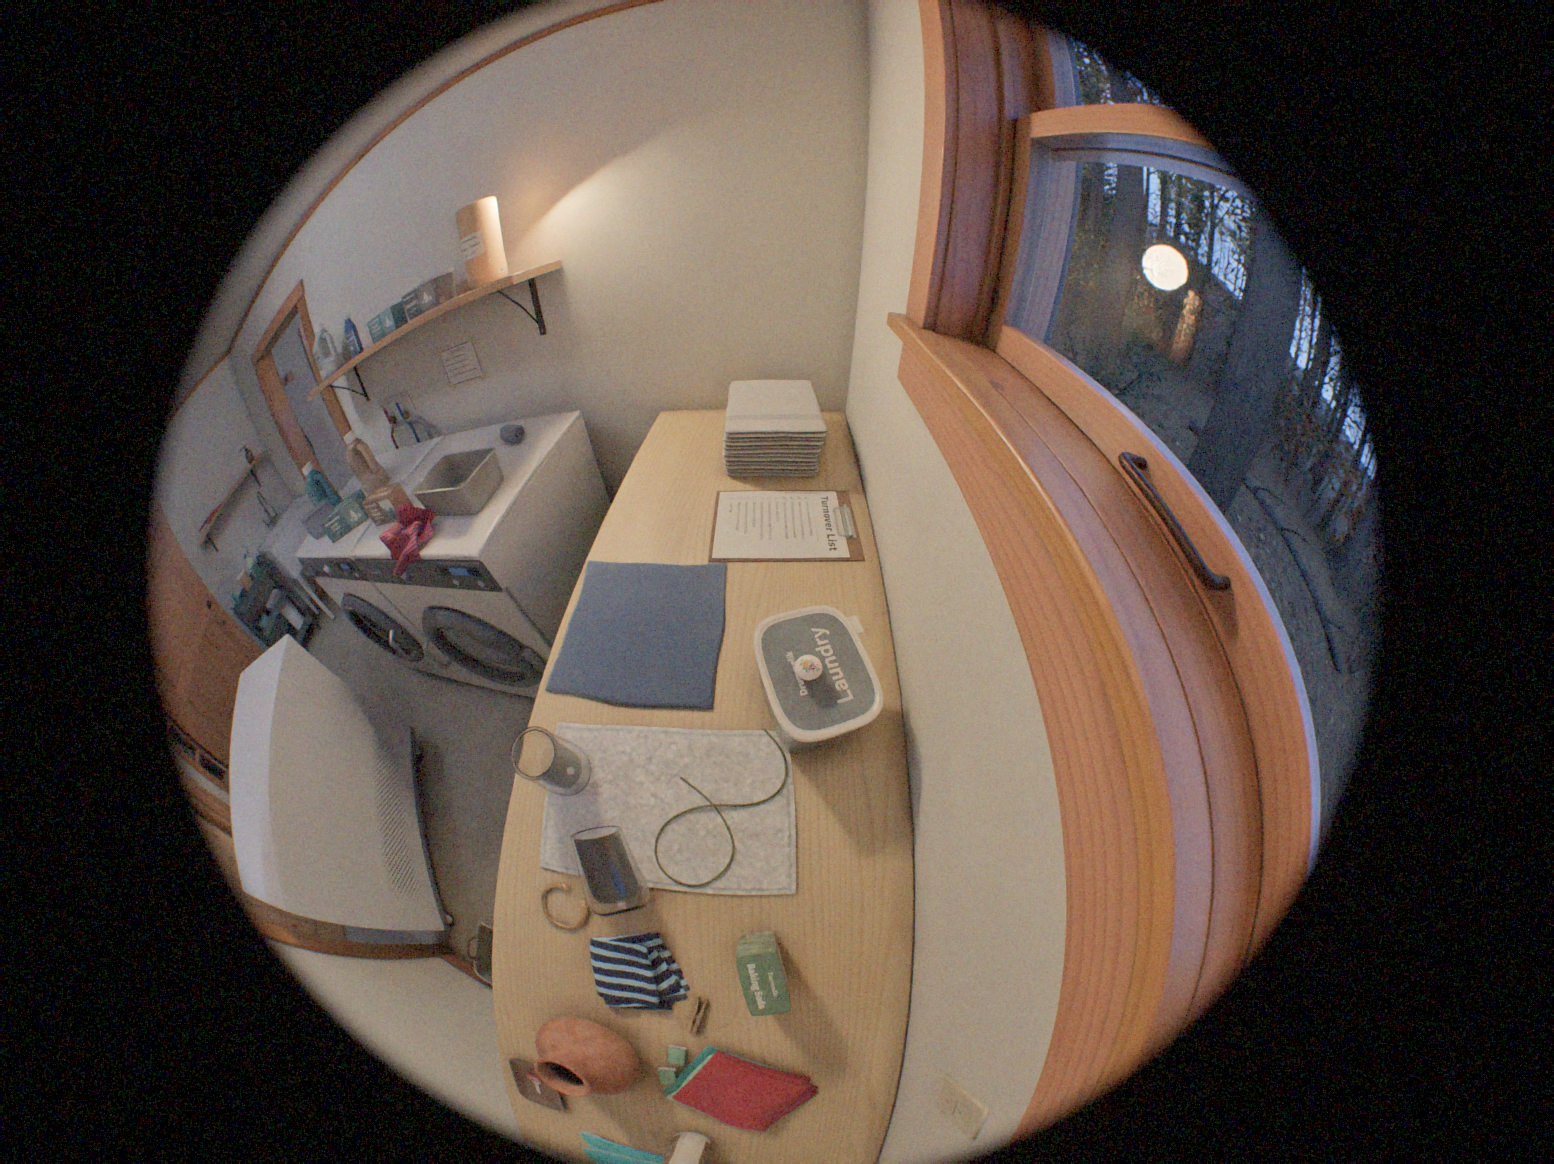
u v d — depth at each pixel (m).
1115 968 0.057
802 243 0.778
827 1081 0.174
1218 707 0.095
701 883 0.403
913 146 0.313
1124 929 0.072
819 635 0.534
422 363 0.943
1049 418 0.274
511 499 0.826
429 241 0.570
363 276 0.538
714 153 0.559
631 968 0.301
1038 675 0.231
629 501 0.903
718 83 0.363
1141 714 0.108
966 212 0.285
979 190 0.254
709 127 0.489
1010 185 0.230
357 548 0.737
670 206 0.685
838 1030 0.247
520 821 0.437
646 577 0.744
